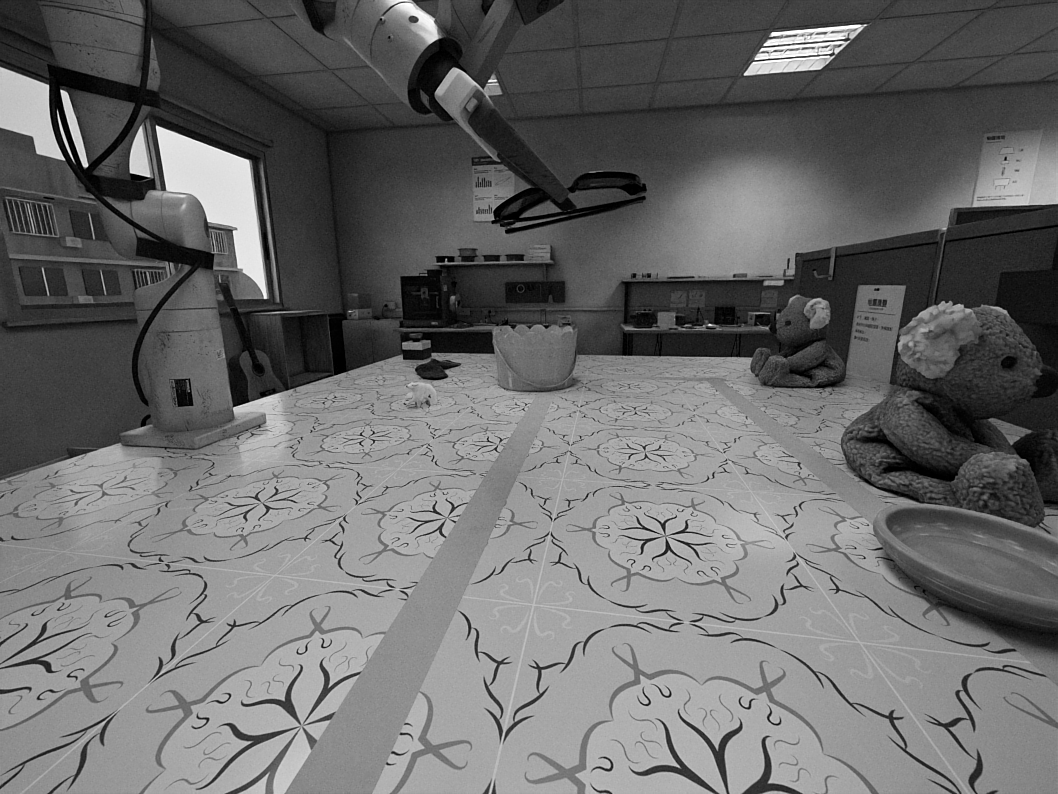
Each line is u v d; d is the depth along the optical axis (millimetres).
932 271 1039
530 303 4320
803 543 354
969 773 186
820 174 3742
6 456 1987
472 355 1420
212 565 334
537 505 421
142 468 523
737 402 795
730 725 207
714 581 309
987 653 247
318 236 4190
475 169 4145
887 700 219
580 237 4129
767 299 3996
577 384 963
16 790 184
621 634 263
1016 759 192
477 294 4380
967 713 212
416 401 778
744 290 4011
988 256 892
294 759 194
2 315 1965
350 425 683
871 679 231
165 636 265
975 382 396
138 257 579
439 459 540
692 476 483
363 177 4315
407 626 270
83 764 194
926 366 411
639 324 3897
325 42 2761
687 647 253
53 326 2150
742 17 2552
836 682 229
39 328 2096
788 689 226
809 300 912
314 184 4117
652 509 411
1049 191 3534
